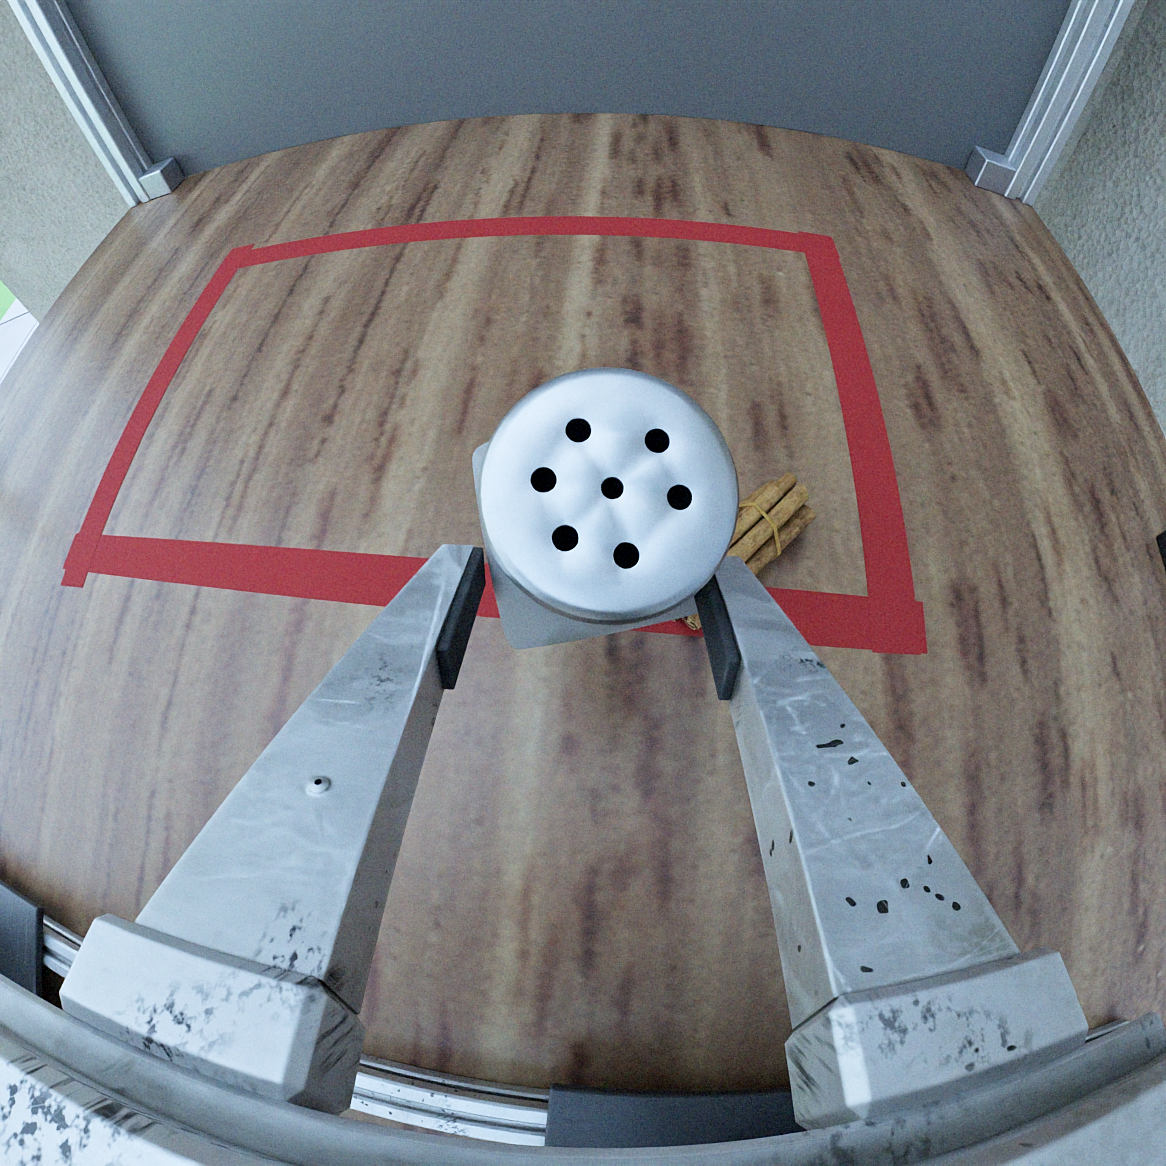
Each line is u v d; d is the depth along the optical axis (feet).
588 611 0.262
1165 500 0.881
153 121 1.319
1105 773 0.689
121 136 1.302
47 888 0.668
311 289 1.169
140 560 0.908
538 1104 0.536
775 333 1.043
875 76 1.181
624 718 0.778
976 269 1.155
